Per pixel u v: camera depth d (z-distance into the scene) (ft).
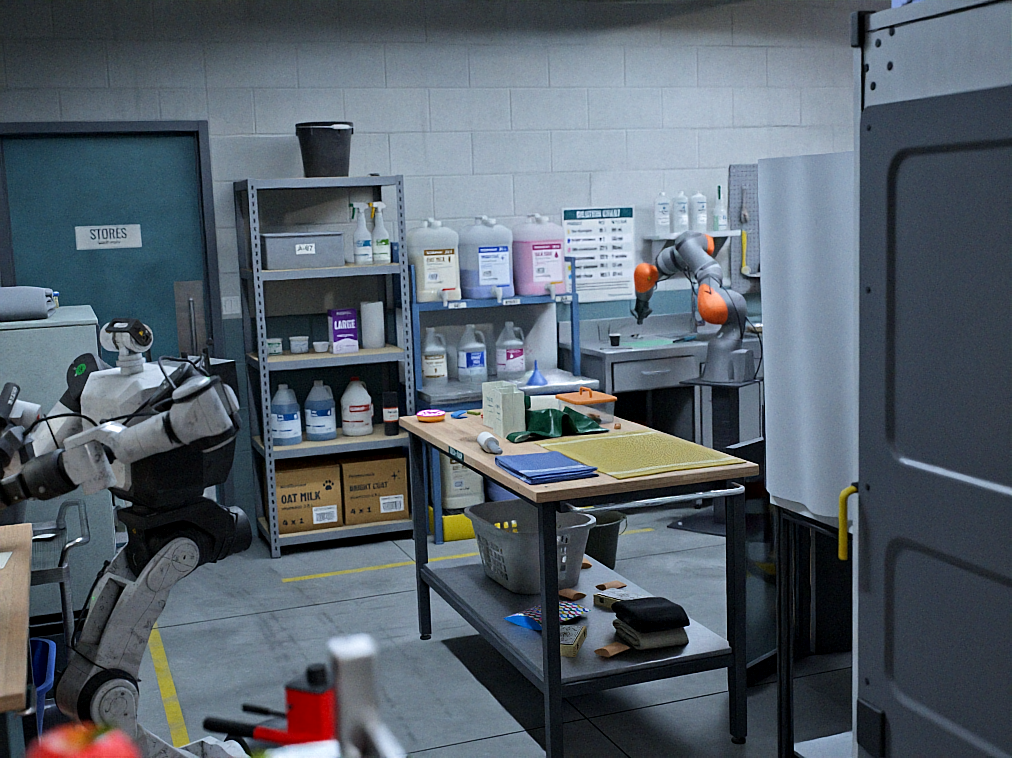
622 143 22.273
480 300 20.402
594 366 21.152
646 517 21.046
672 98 22.516
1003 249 6.512
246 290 20.199
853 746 8.228
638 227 22.583
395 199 20.918
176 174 19.932
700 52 22.604
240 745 10.009
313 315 20.660
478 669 14.409
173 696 13.935
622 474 11.475
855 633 8.098
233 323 20.210
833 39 23.560
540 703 13.359
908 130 7.112
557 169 21.889
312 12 20.063
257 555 19.593
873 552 7.770
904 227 7.269
